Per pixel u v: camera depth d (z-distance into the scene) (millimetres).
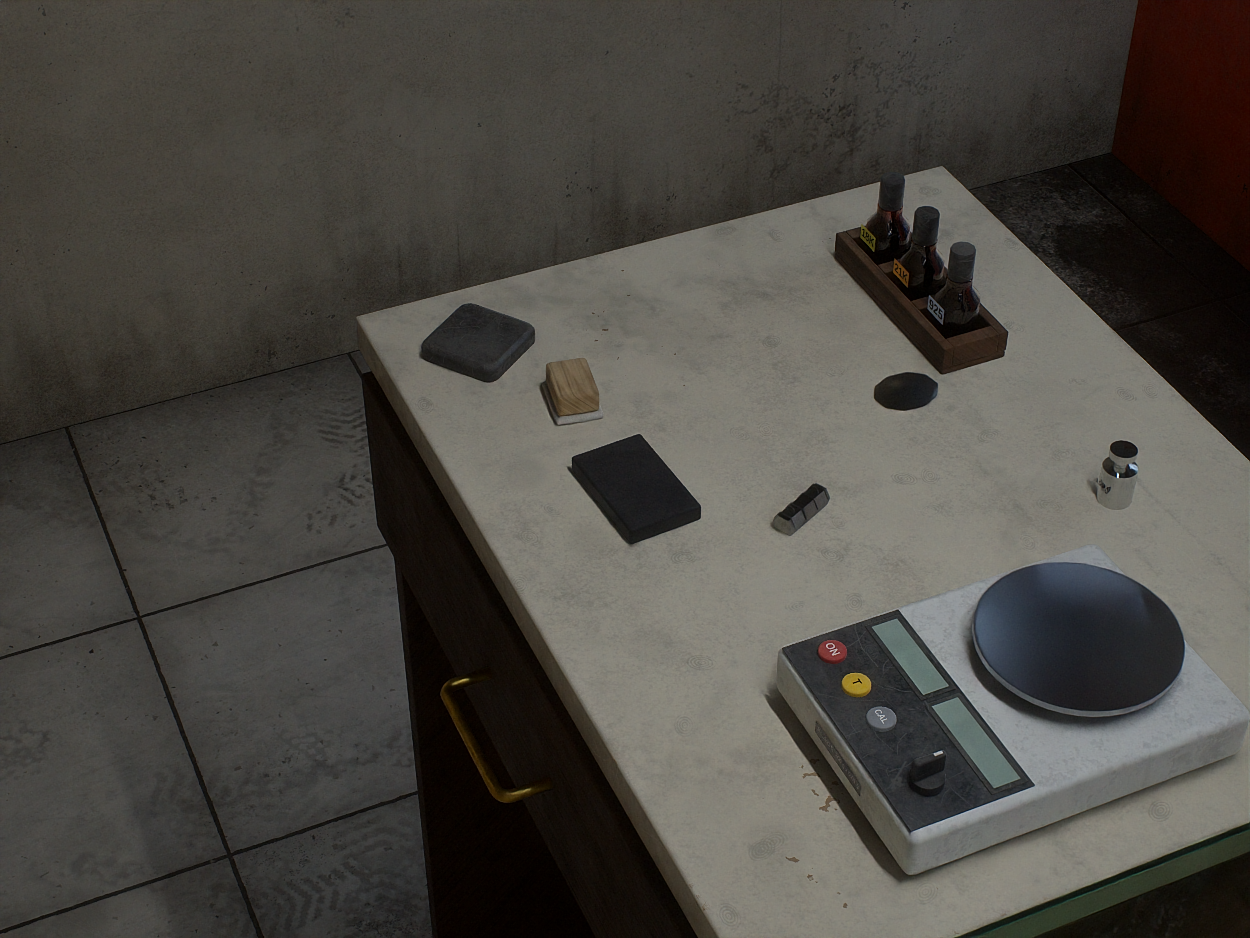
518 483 1300
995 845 1082
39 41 2453
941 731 1088
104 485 2710
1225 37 2974
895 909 1051
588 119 2854
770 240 1502
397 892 2211
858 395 1366
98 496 2694
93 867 2237
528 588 1228
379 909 2194
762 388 1372
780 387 1373
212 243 2723
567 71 2791
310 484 2712
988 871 1069
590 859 1211
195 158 2635
